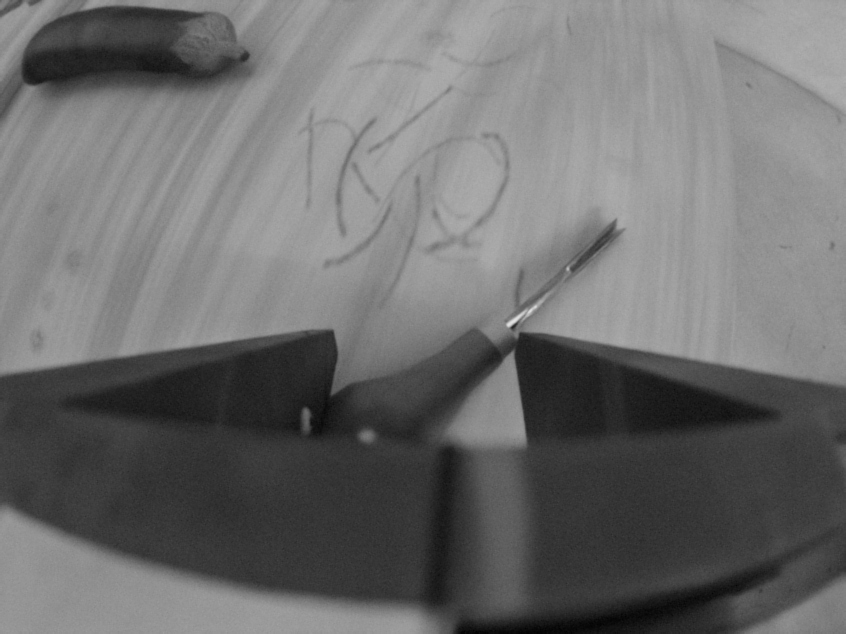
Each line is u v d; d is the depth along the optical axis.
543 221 0.141
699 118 0.149
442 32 0.166
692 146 0.146
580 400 0.067
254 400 0.061
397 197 0.146
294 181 0.151
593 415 0.061
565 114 0.151
